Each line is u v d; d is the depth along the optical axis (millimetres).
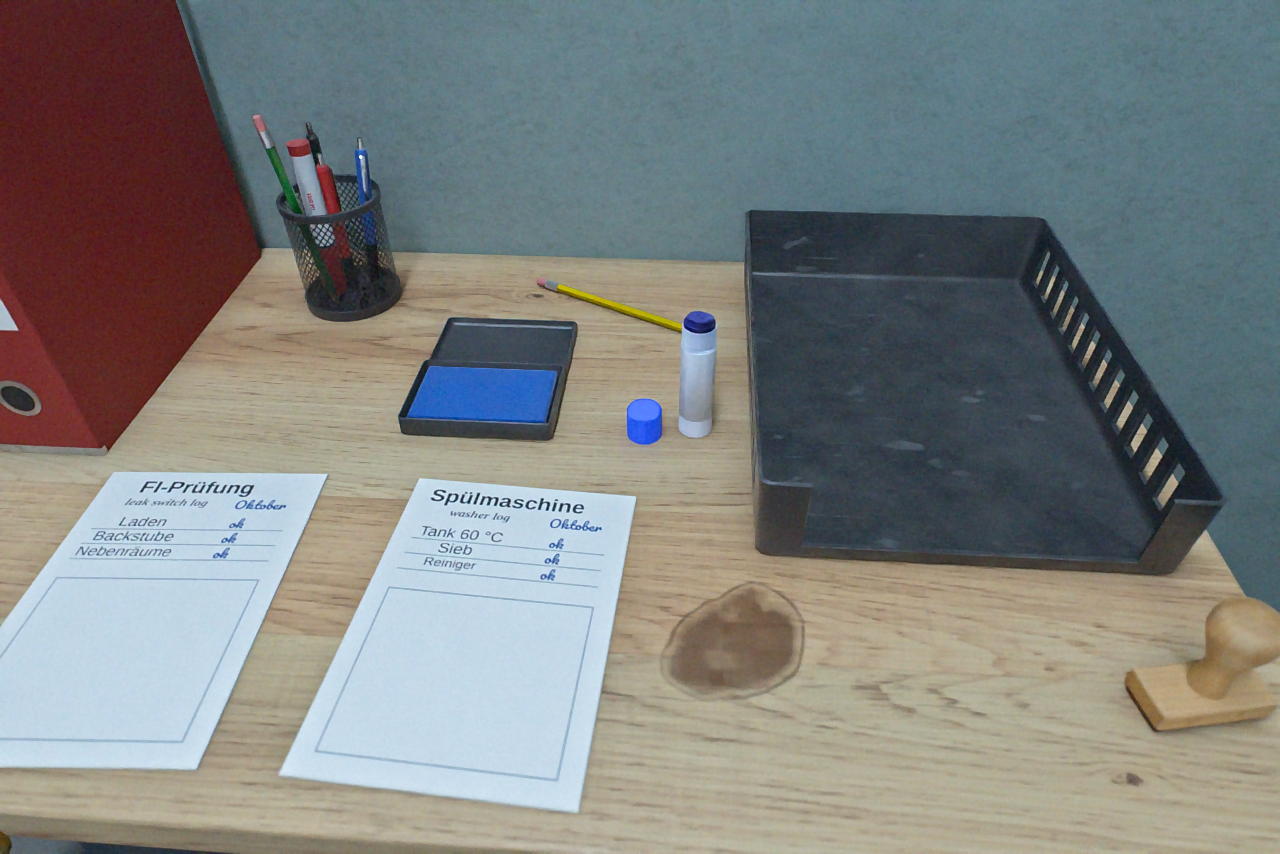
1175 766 407
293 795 399
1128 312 798
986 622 473
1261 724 423
